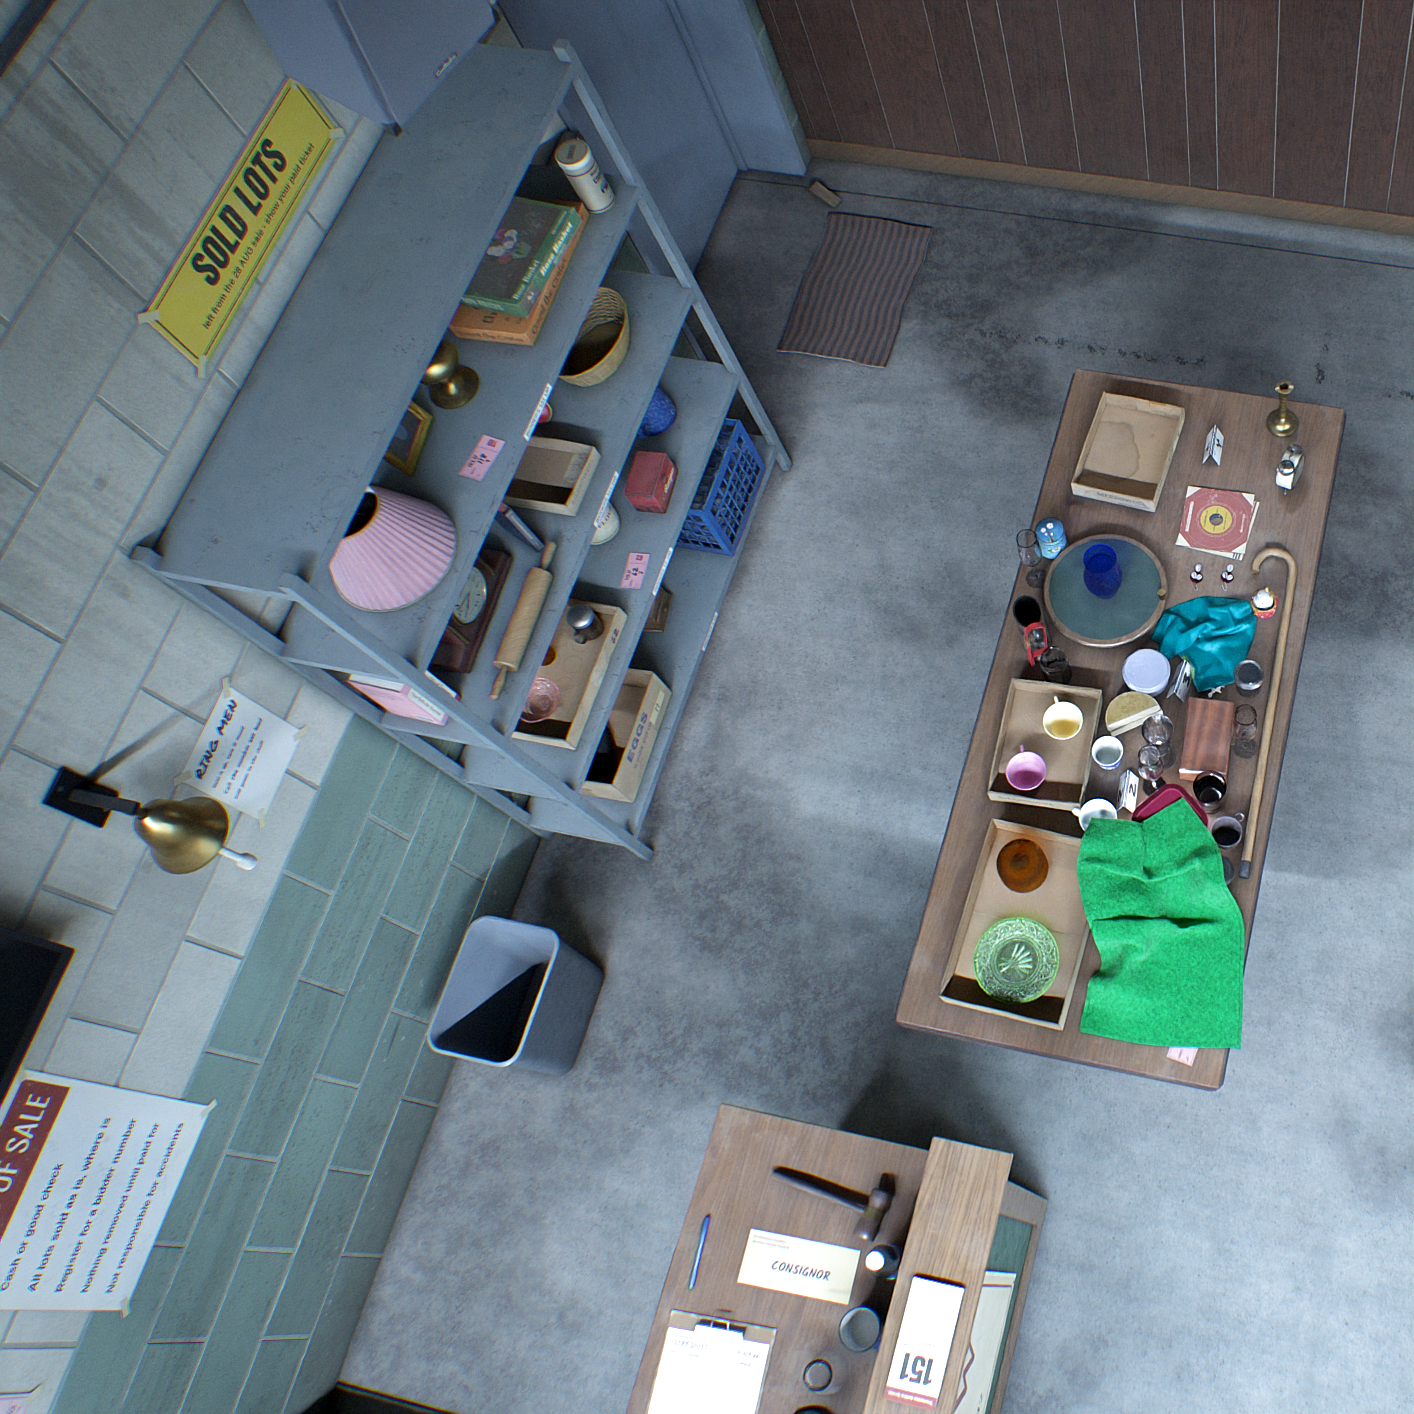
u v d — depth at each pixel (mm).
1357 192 4930
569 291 3393
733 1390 2819
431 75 2739
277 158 2811
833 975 4066
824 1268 2911
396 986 3674
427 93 2755
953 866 3412
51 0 2250
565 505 3555
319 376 2827
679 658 4317
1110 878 3327
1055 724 3534
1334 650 4417
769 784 4310
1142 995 3243
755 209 5235
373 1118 3662
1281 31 4362
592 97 3258
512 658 3389
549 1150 3896
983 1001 3270
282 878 3188
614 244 3465
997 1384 3510
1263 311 4952
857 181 5269
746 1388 2820
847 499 4708
